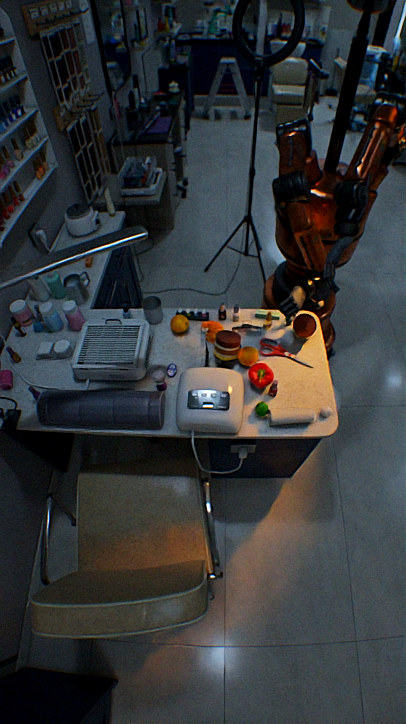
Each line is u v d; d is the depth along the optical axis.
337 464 1.709
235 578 1.411
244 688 1.162
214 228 2.821
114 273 1.608
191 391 0.971
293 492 1.631
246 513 1.576
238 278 2.467
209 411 0.948
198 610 0.702
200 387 0.984
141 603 0.687
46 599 0.694
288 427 1.020
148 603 0.688
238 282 2.443
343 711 1.104
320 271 1.022
